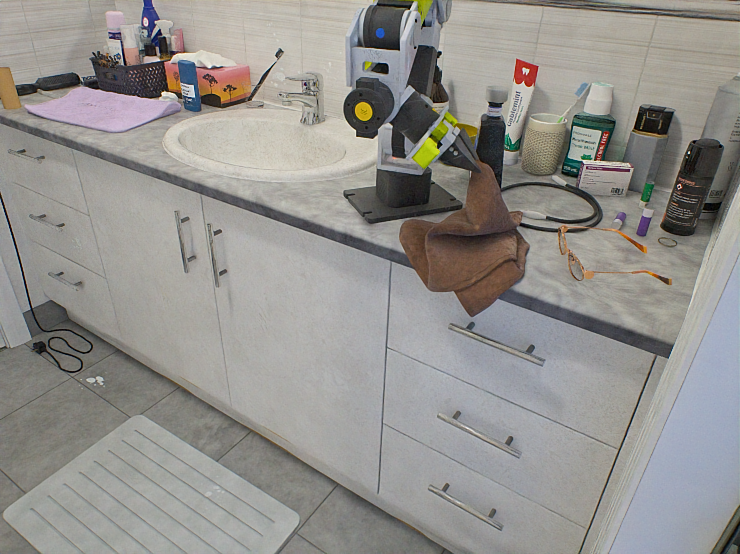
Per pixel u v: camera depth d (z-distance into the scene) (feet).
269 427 4.455
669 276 2.563
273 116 4.508
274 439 4.827
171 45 5.219
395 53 2.247
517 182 3.525
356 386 3.575
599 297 2.398
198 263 4.020
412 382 3.253
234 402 4.612
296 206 3.138
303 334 3.662
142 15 5.243
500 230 2.682
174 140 3.939
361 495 4.408
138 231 4.313
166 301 4.537
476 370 2.927
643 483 2.120
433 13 2.749
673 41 3.111
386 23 2.268
